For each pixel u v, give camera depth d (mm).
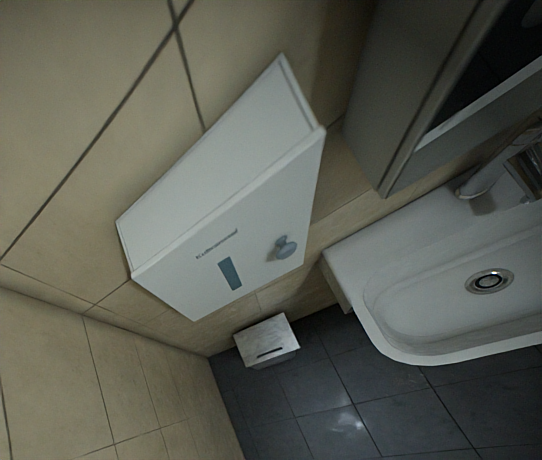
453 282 675
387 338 686
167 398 938
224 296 552
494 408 1081
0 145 285
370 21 297
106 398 629
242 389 1610
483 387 1096
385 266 660
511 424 1062
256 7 255
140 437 692
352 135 377
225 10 249
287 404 1466
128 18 234
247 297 904
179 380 1118
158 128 312
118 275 558
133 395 743
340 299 750
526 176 504
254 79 301
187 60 268
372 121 334
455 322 669
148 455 692
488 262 651
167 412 894
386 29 284
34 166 311
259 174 292
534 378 1042
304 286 972
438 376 1157
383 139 326
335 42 300
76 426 512
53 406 482
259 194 303
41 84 252
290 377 1463
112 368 702
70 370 558
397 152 319
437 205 621
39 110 268
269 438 1512
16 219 367
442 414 1148
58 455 452
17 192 333
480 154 570
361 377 1292
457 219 603
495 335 590
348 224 648
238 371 1628
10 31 224
